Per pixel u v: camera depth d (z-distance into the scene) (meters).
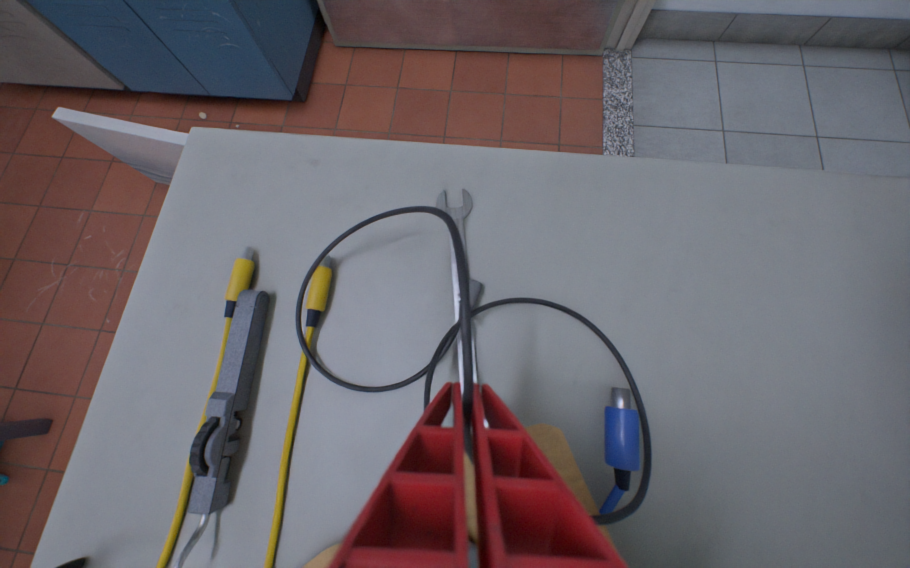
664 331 0.189
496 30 1.169
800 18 1.121
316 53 1.282
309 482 0.177
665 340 0.188
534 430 0.134
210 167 0.230
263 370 0.193
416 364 0.190
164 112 1.251
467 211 0.209
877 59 1.175
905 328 0.184
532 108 1.185
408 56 1.270
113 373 0.196
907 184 0.205
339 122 1.205
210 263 0.212
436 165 0.223
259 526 0.173
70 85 1.192
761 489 0.167
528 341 0.191
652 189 0.212
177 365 0.196
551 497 0.062
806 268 0.195
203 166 0.231
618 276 0.198
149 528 0.174
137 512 0.177
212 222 0.219
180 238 0.217
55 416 0.981
